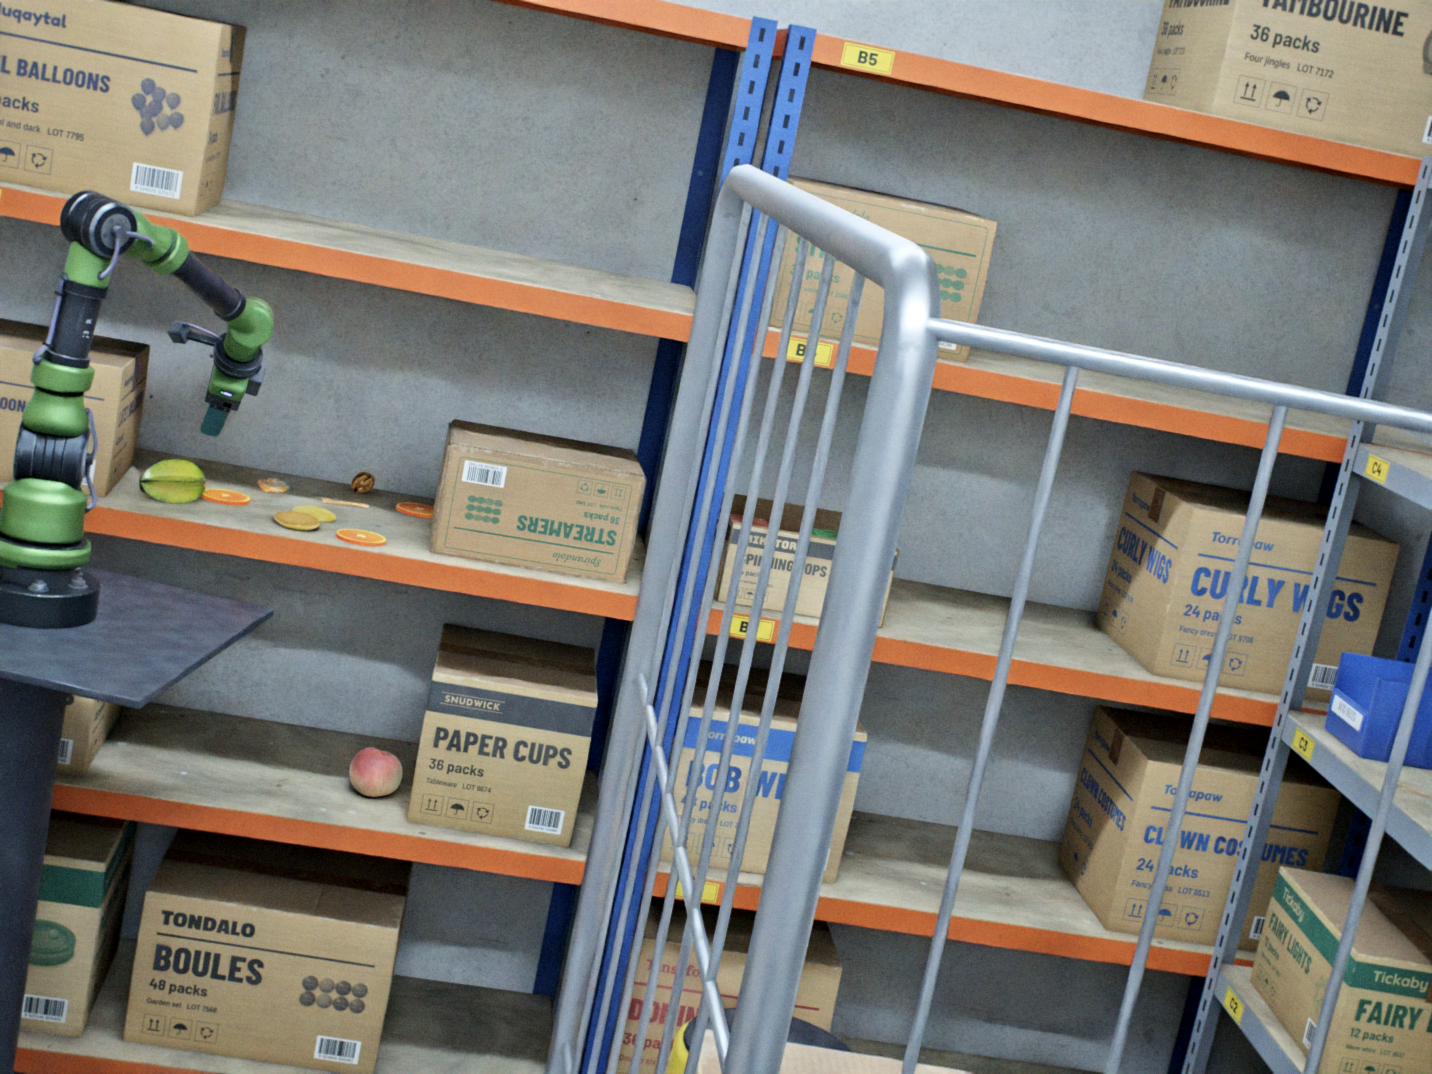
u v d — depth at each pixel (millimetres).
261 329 2946
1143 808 3419
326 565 3159
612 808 1577
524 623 3677
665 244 3552
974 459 3694
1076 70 3557
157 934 3323
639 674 1552
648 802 1399
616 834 1583
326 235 3197
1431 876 3682
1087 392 3220
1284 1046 3139
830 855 3410
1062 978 3940
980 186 3585
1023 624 3555
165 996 3347
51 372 2700
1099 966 3943
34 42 2993
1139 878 3447
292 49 3418
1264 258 3665
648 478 3635
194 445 3547
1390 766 905
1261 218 3649
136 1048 3348
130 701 2547
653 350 3591
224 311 2899
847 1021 3915
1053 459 856
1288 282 3680
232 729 3577
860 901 3376
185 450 3547
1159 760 3415
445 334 3548
